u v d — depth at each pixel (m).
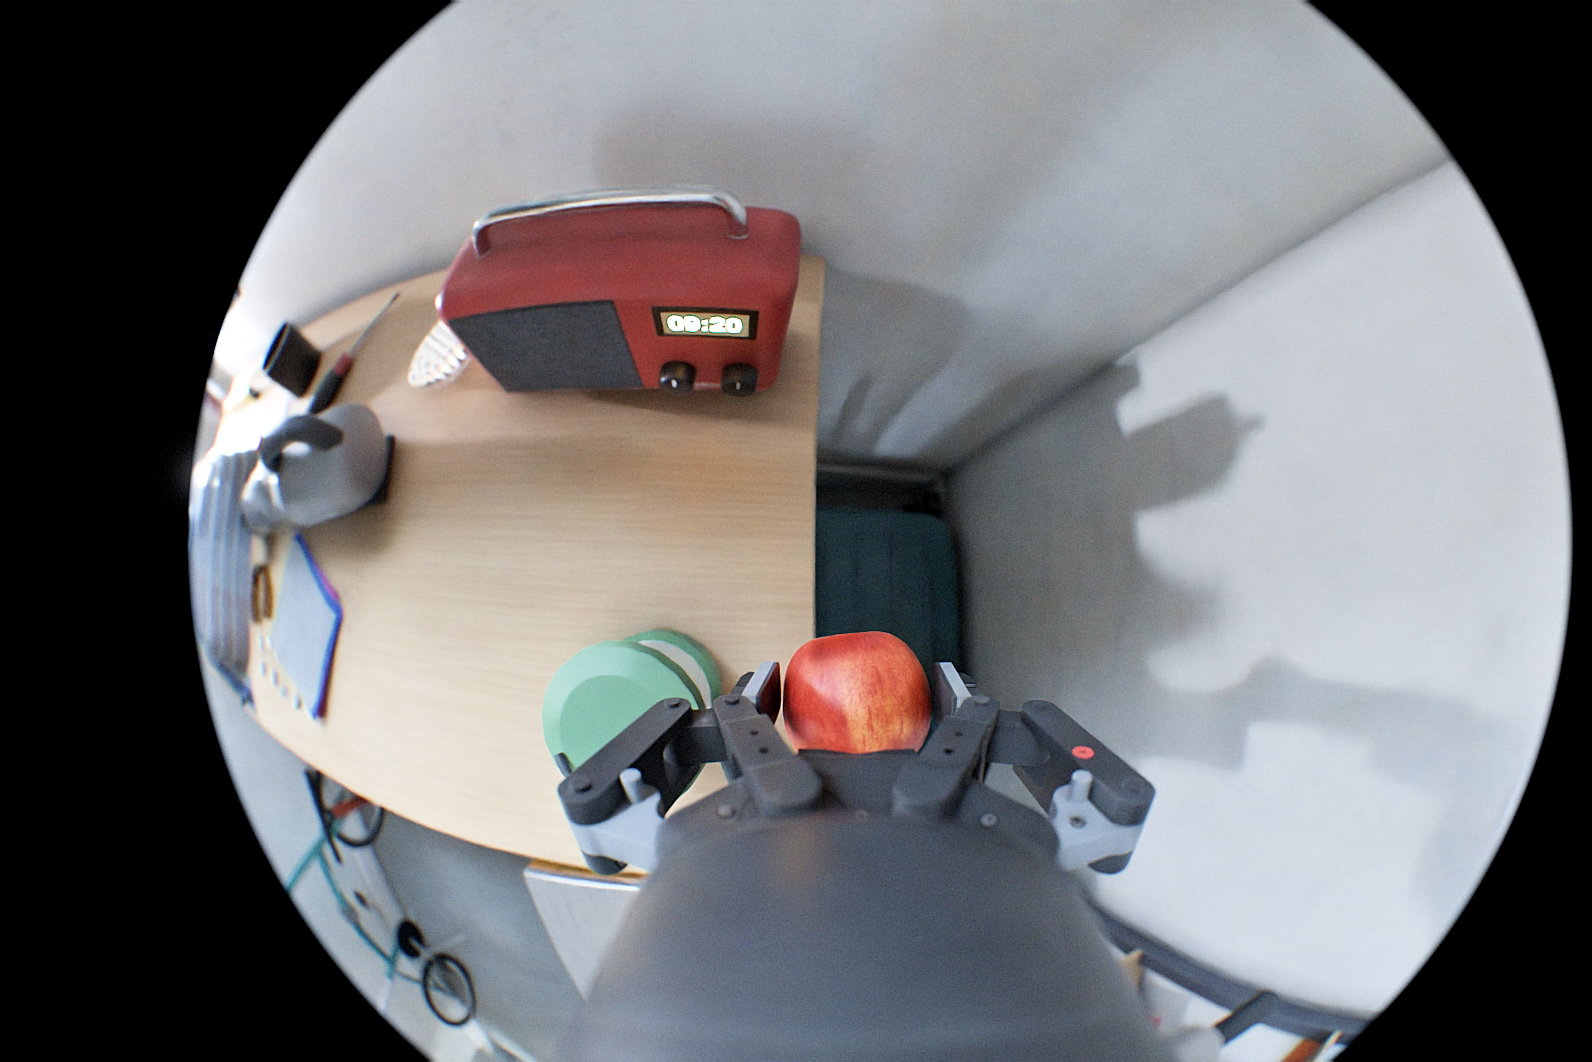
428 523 0.230
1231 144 0.172
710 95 0.191
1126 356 0.588
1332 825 0.202
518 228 0.152
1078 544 0.717
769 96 0.204
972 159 0.280
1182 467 0.502
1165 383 0.519
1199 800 0.405
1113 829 0.070
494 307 0.157
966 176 0.301
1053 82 0.179
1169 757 0.476
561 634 0.265
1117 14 0.089
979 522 1.058
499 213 0.120
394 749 0.175
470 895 0.609
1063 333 0.555
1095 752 0.092
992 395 0.768
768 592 0.324
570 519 0.281
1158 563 0.544
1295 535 0.334
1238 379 0.397
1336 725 0.246
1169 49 0.103
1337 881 0.154
